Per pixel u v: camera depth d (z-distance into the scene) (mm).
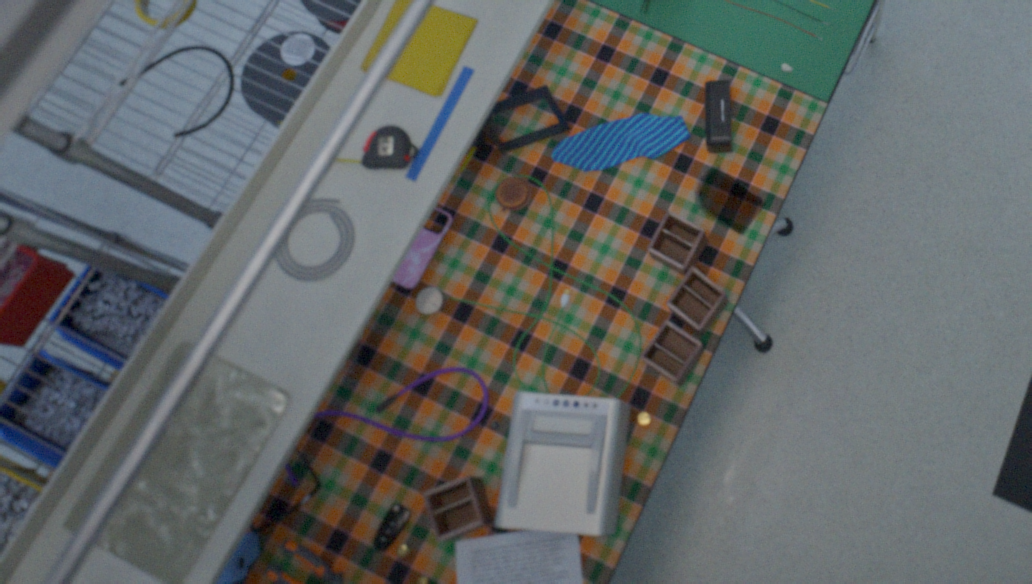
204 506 1620
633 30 2393
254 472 1638
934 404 2816
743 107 2328
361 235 1772
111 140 3067
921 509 2723
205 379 1687
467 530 1963
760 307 2905
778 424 2796
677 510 2719
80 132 1524
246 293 1207
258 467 1640
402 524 2008
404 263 2188
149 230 2972
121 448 1649
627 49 2376
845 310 2904
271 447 1651
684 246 2182
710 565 2673
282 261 1755
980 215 3002
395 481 2048
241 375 1689
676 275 2194
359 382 2114
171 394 1162
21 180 3022
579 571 1993
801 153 2291
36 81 906
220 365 1695
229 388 1682
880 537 2699
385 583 1984
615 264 2202
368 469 2056
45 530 1606
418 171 1811
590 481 1873
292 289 1739
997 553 2687
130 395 1678
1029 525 2711
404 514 2014
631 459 2065
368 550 2004
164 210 2993
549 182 2264
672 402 2104
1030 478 2742
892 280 2934
